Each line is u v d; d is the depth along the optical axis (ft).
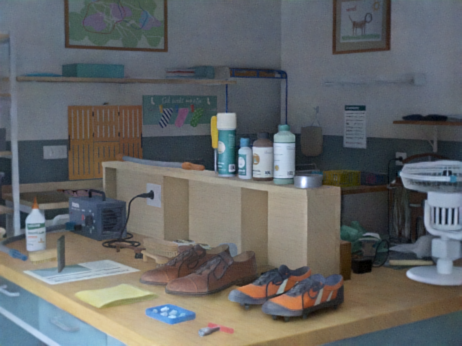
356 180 16.025
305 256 6.815
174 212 8.917
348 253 7.101
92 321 6.114
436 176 6.753
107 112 16.320
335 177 15.609
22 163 15.399
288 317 5.761
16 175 13.833
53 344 7.648
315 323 5.738
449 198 6.976
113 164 9.779
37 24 15.356
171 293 6.500
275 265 7.737
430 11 15.128
